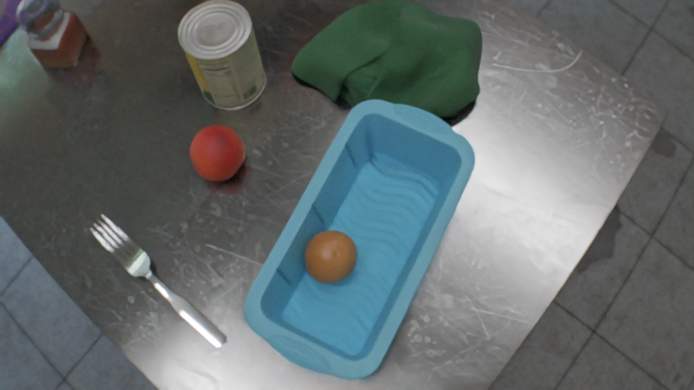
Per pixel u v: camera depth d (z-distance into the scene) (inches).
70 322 54.75
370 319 23.04
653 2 67.08
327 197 23.10
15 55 28.15
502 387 51.98
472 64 25.69
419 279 21.04
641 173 58.96
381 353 20.17
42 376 52.81
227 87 24.82
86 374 52.94
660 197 57.98
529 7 66.53
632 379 51.62
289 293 23.05
